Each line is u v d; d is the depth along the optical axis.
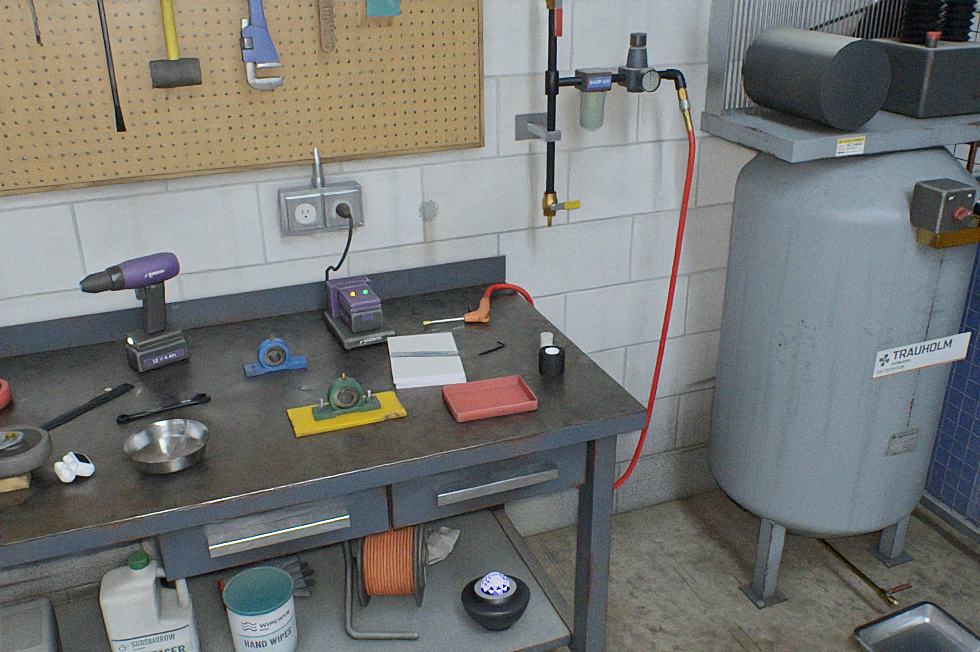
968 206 1.989
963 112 2.234
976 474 2.637
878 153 2.126
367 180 2.222
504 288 2.384
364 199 2.238
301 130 2.091
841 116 2.023
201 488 1.576
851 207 2.074
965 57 2.168
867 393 2.230
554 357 1.927
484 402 1.843
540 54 2.261
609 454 1.874
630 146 2.454
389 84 2.125
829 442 2.301
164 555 1.604
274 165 2.095
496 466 1.798
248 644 2.038
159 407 1.828
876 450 2.299
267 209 2.159
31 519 1.495
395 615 2.223
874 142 2.074
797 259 2.174
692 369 2.836
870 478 2.333
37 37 1.781
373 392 1.893
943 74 2.163
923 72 2.155
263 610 1.996
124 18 1.870
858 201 2.075
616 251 2.566
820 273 2.149
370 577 2.114
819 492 2.365
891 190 2.072
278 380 1.945
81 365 2.019
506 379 1.906
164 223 2.084
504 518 2.584
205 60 1.958
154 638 1.999
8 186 1.909
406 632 2.143
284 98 2.050
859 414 2.254
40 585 2.312
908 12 2.181
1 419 1.800
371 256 2.302
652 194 2.537
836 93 1.994
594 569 1.985
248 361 2.030
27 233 1.984
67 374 1.979
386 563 2.108
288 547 1.693
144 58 1.913
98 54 1.877
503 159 2.333
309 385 1.923
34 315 2.055
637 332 2.702
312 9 1.999
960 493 2.709
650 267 2.630
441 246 2.362
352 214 2.178
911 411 2.274
